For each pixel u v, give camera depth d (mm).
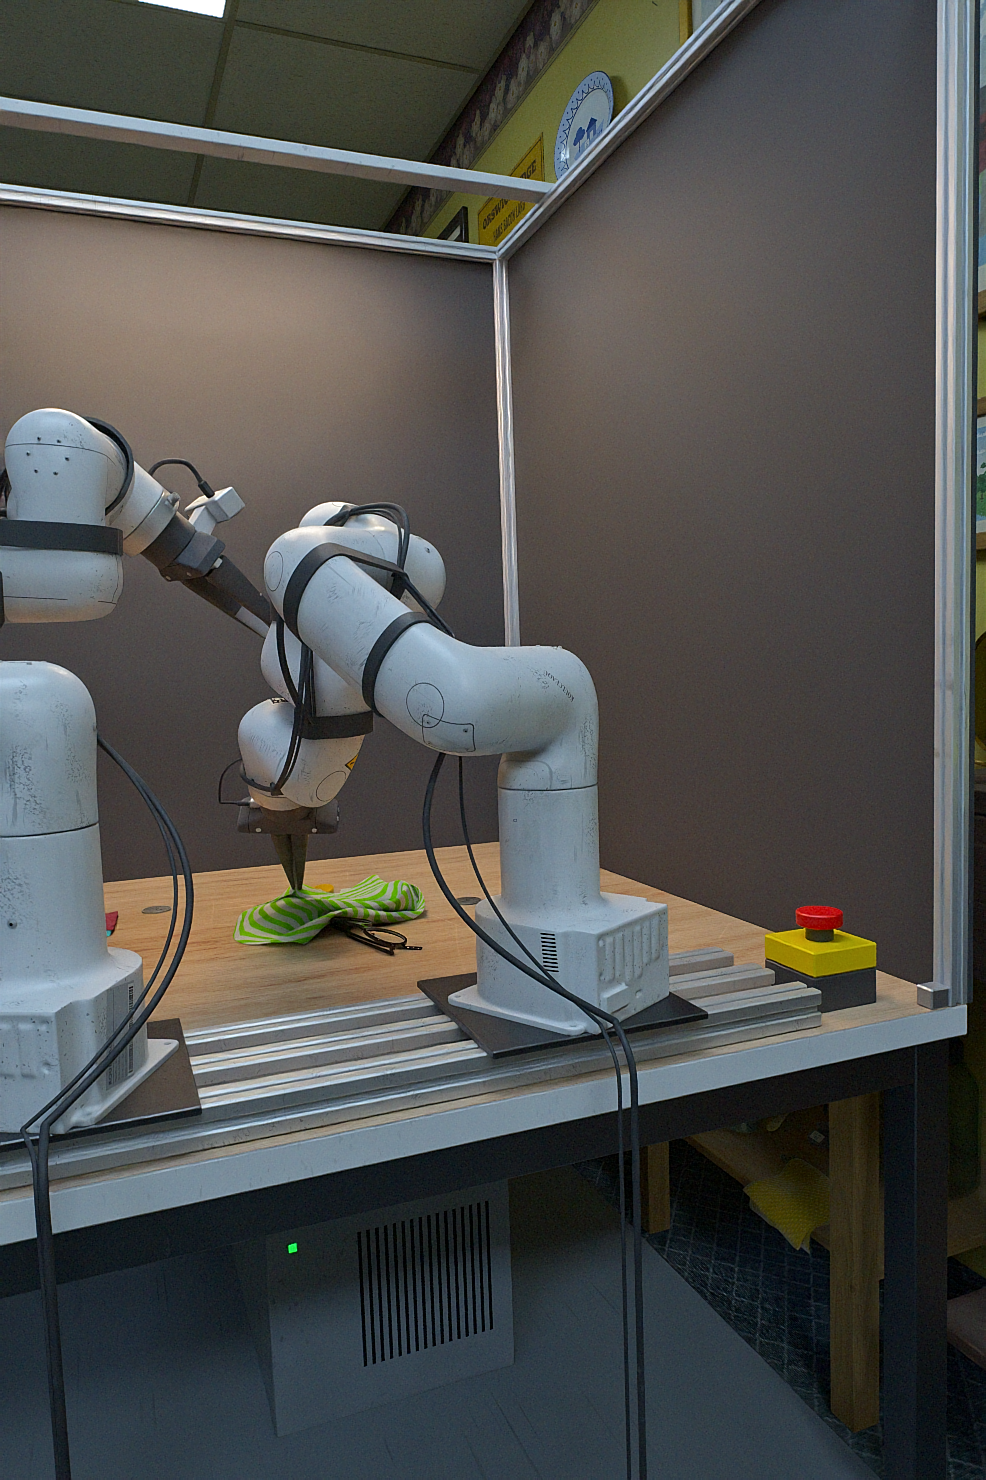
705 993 844
